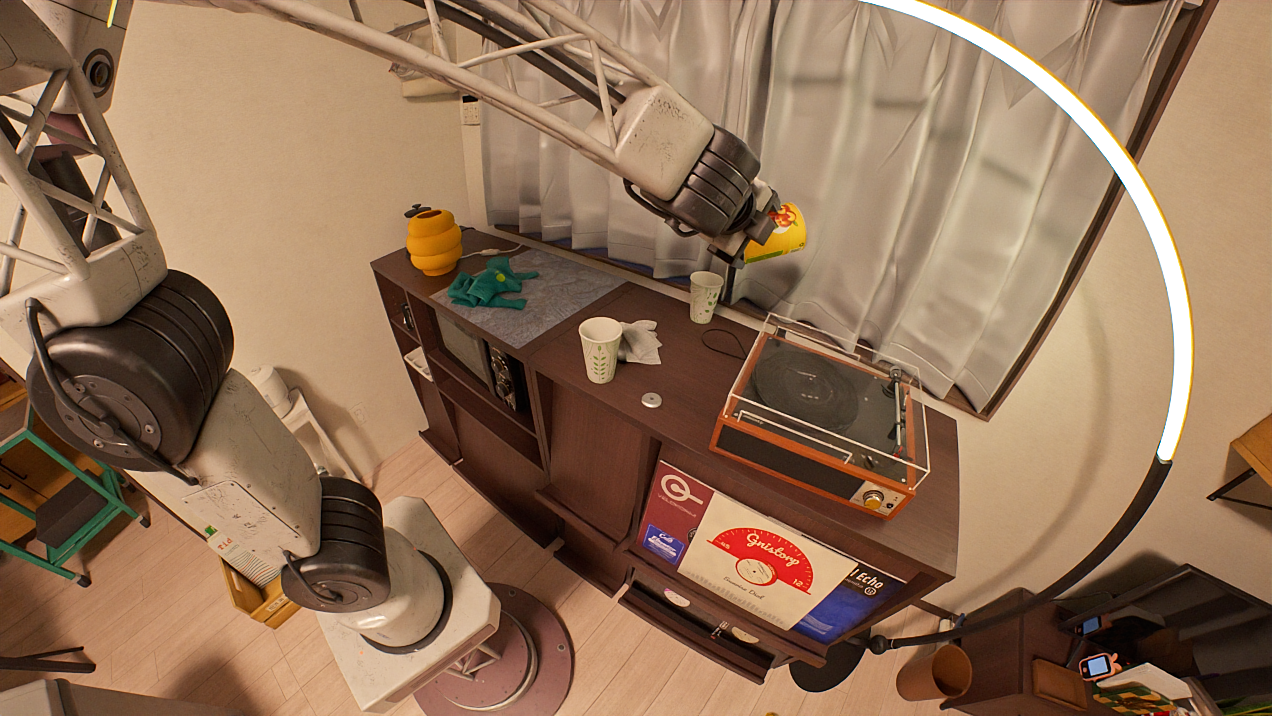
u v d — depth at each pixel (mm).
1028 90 357
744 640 953
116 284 118
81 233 139
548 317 914
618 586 1195
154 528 924
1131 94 235
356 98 857
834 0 480
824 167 665
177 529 969
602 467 881
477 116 1134
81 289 95
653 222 1025
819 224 740
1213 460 295
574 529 1224
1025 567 722
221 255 702
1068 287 449
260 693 643
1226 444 272
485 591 576
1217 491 293
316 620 915
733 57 637
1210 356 272
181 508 716
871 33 485
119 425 128
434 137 1168
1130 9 194
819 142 656
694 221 326
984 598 862
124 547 796
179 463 179
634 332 843
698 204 318
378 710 393
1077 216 385
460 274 975
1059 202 417
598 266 1205
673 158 280
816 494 555
